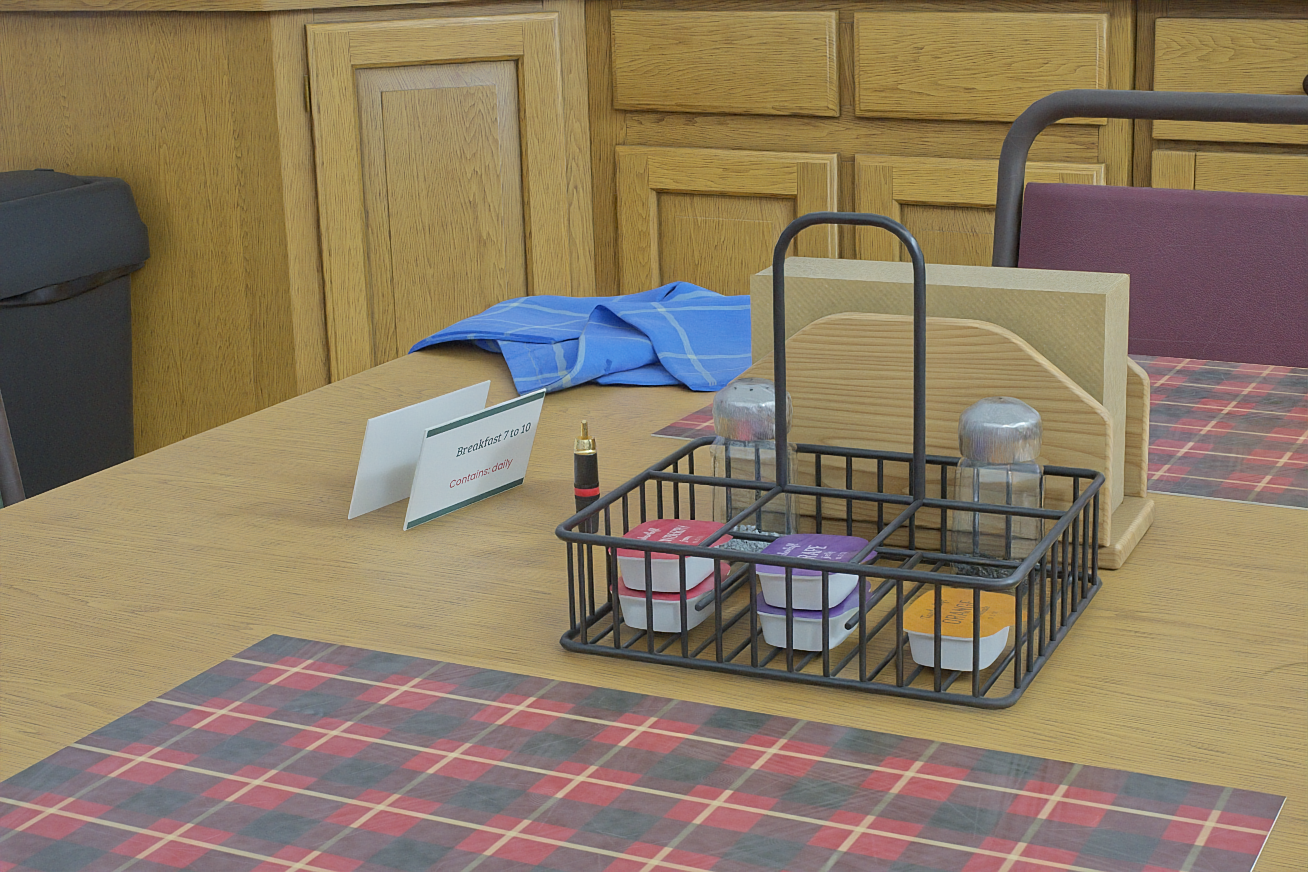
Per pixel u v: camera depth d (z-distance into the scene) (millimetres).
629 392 1260
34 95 3117
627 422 1192
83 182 3002
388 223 2991
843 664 812
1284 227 1555
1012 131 1660
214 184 3001
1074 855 659
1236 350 1576
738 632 863
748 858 664
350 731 772
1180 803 693
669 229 3030
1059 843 668
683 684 810
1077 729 757
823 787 714
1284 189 2632
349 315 3001
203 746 762
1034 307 922
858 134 2874
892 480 950
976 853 663
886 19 2794
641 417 1202
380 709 791
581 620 835
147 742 767
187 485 1095
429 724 776
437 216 3006
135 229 2993
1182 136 2674
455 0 2934
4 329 2815
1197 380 1242
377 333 3032
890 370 937
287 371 3023
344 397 1269
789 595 794
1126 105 1613
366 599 915
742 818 692
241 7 2873
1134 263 1609
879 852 666
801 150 2919
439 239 3015
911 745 745
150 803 716
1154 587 900
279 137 2930
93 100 3067
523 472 1074
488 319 1389
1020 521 929
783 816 693
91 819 705
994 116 2760
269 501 1063
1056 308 918
